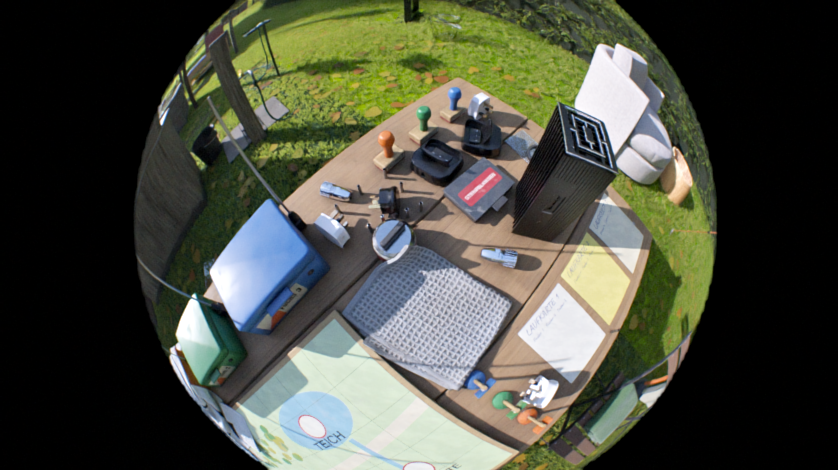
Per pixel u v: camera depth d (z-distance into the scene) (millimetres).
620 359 911
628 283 364
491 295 354
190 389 145
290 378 291
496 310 348
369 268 387
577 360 315
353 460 231
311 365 304
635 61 795
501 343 337
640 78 941
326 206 424
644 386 596
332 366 306
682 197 1186
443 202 428
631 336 956
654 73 1169
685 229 1194
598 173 226
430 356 323
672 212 1302
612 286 364
